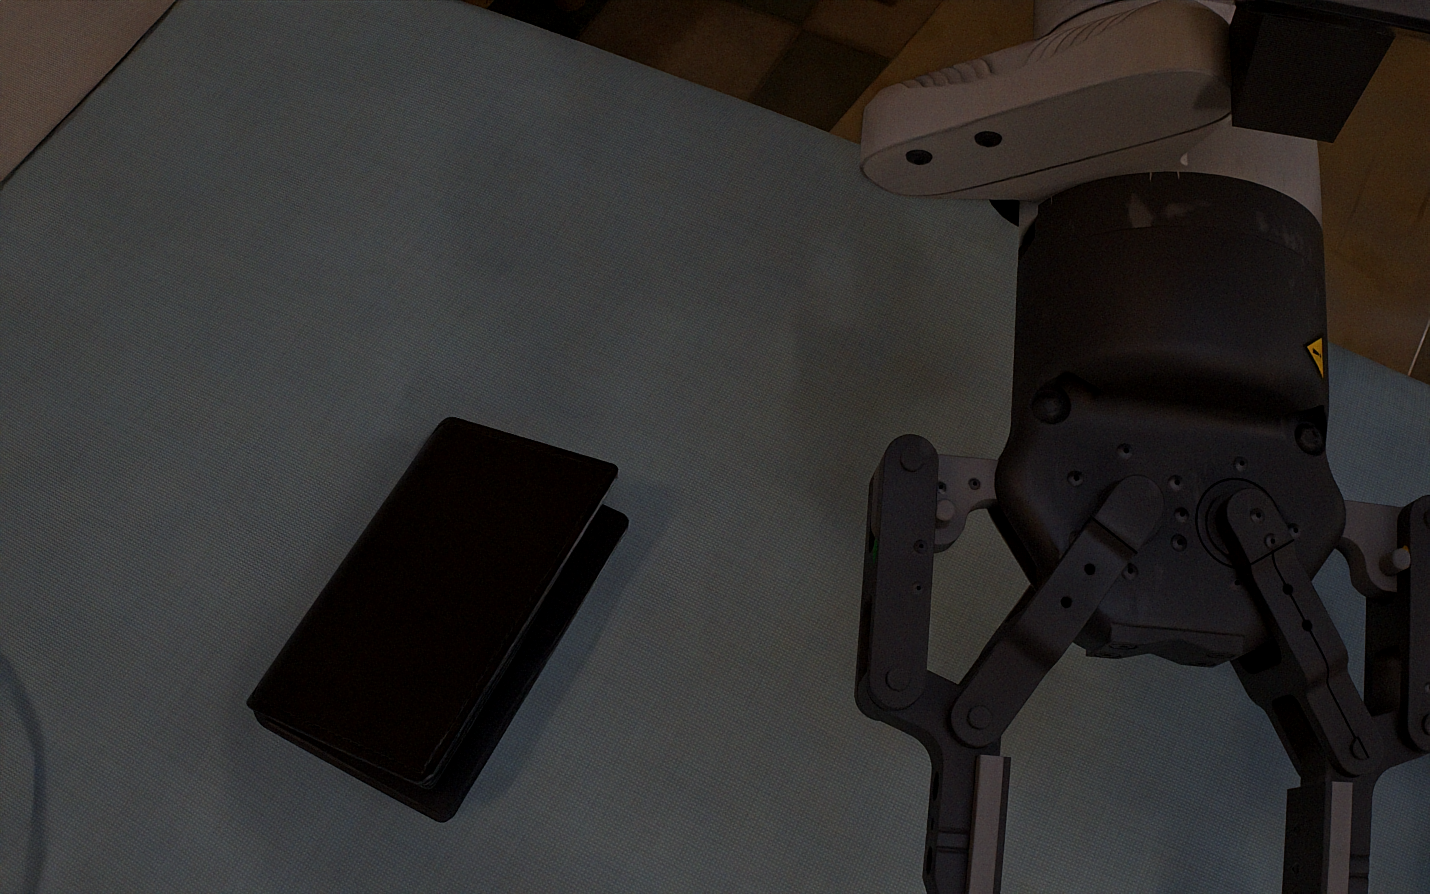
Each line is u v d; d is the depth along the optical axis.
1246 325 0.317
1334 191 0.854
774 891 0.456
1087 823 0.470
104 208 0.604
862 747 0.483
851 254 0.590
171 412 0.548
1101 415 0.337
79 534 0.518
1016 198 0.352
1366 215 0.844
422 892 0.453
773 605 0.511
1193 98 0.298
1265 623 0.325
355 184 0.611
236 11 0.662
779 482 0.538
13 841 0.454
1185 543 0.329
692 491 0.535
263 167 0.616
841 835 0.467
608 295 0.582
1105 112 0.308
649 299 0.581
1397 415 0.553
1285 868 0.328
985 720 0.314
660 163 0.612
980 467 0.340
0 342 0.564
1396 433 0.547
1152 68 0.291
